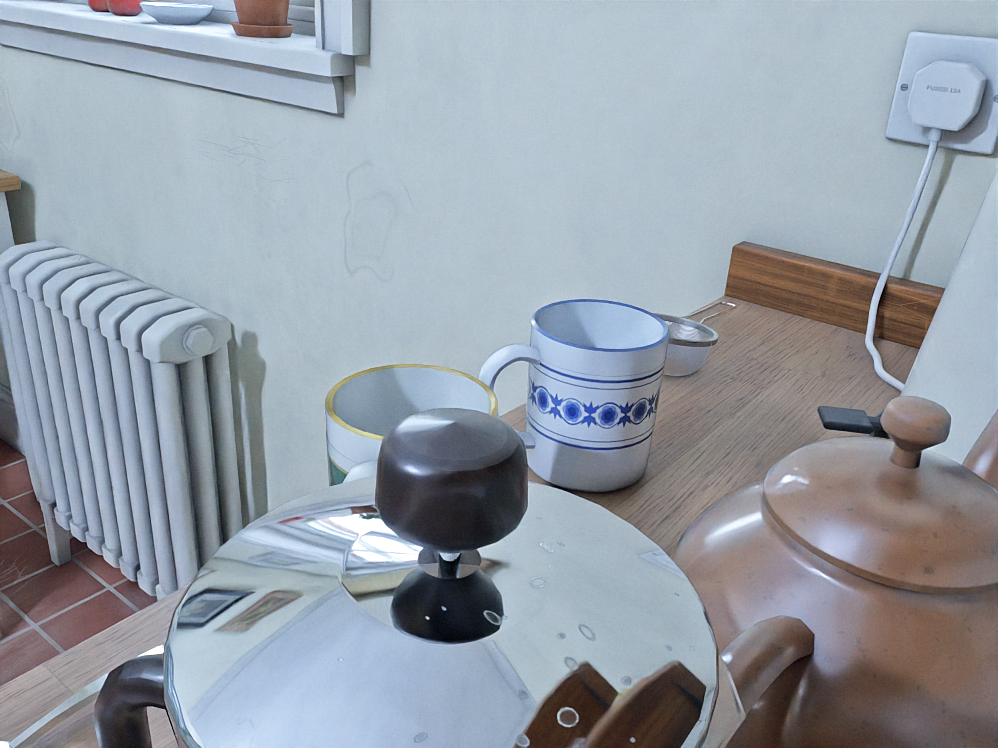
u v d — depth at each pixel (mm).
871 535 276
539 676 145
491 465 145
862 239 799
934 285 772
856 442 319
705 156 869
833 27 760
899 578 270
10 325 1626
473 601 155
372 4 1079
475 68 1011
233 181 1364
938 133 712
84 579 1810
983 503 288
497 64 990
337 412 427
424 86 1067
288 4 1246
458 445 148
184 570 1489
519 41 963
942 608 272
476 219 1079
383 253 1201
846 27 754
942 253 761
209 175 1399
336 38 1112
